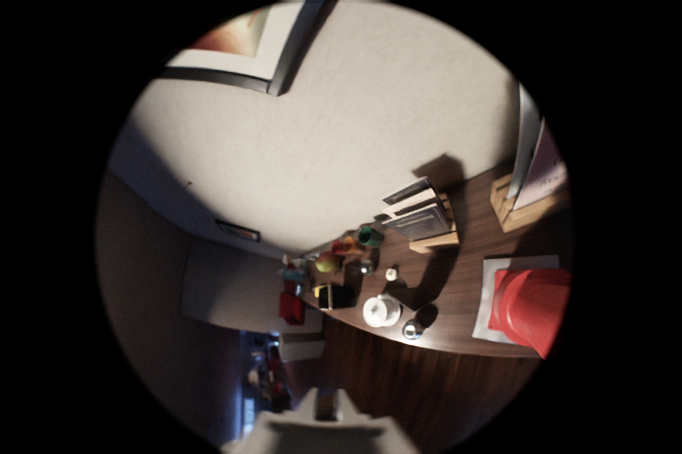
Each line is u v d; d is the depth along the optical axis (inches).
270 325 64.61
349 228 25.23
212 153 7.61
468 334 5.06
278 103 5.01
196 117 3.39
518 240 3.23
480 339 3.88
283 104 5.16
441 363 18.85
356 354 50.78
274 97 4.50
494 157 4.28
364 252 21.29
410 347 31.30
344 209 18.84
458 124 4.03
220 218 23.57
